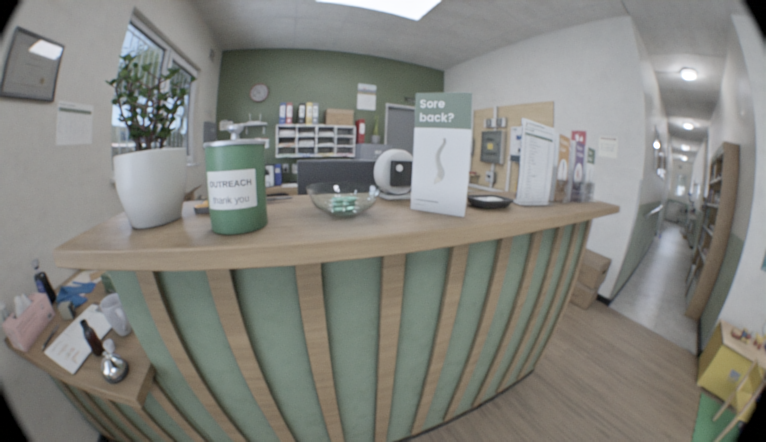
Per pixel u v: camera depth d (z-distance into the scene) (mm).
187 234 245
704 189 1987
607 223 1604
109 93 632
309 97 3214
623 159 1387
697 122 1529
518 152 2500
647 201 1564
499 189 2994
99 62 456
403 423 668
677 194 5039
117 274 255
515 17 1727
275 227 298
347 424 562
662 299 1313
